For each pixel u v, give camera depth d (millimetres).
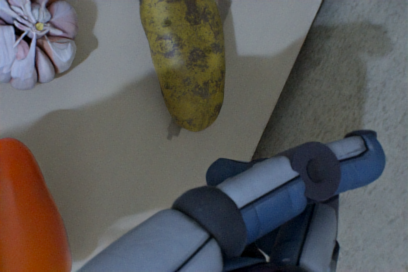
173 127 375
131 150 366
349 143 154
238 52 390
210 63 345
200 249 126
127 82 363
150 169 370
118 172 363
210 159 385
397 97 319
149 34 346
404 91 316
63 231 315
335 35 406
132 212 367
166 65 344
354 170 152
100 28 356
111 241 363
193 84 344
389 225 281
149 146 370
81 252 357
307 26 408
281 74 402
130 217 367
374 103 334
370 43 364
